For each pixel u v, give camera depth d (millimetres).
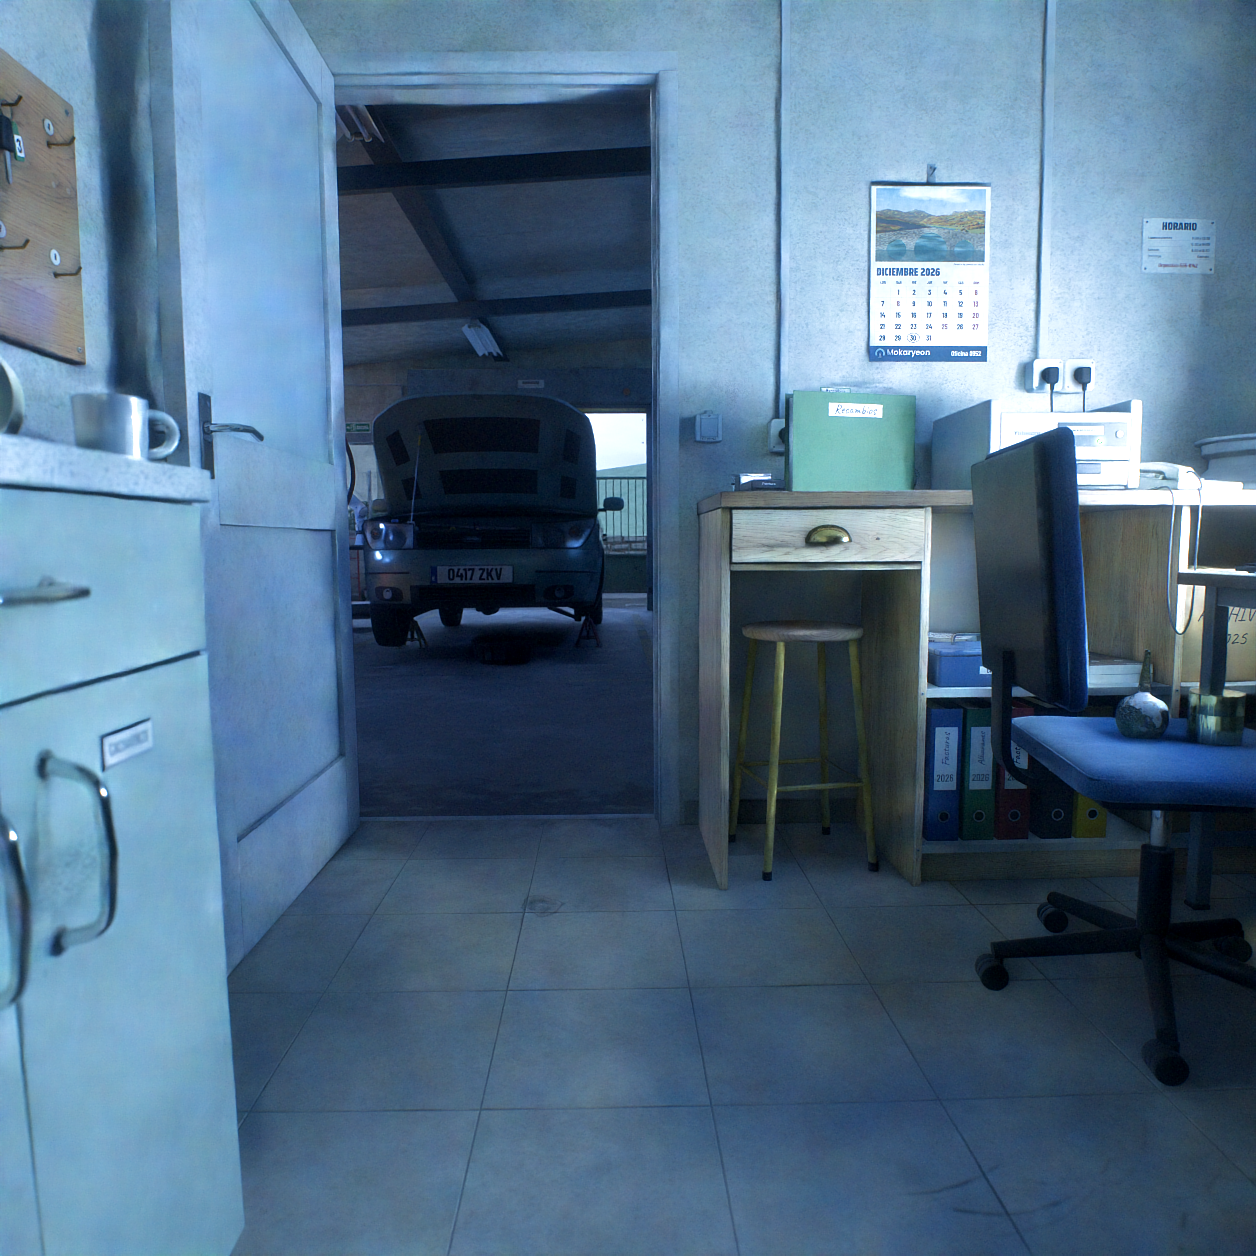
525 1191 1062
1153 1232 980
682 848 2275
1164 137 2305
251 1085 1276
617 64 2253
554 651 6494
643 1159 1118
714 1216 1019
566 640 7231
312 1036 1406
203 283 1515
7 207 1165
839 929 1787
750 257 2319
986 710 1992
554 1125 1186
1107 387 2370
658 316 2332
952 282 2329
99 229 1415
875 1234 988
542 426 5953
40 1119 571
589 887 2020
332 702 2263
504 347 9974
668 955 1681
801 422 1971
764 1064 1323
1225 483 1978
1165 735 1501
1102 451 1945
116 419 728
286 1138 1159
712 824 2120
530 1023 1443
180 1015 766
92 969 635
